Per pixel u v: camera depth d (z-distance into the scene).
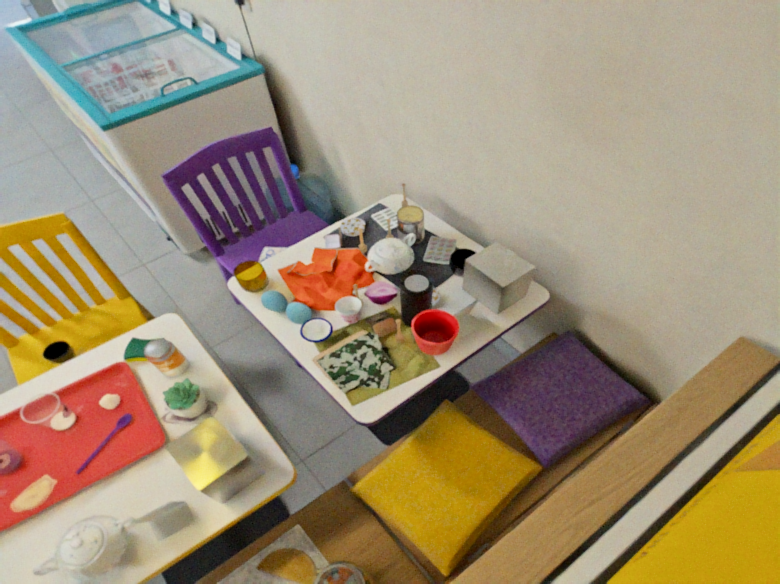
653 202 1.096
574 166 1.203
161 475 1.137
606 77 1.001
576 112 1.105
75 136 3.270
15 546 1.058
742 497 0.366
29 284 1.678
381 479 1.313
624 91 0.990
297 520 1.321
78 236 1.645
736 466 0.484
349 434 1.911
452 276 1.462
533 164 1.303
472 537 1.234
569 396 1.432
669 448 0.950
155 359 1.206
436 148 1.584
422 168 1.717
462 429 1.388
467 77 1.293
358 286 1.448
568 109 1.117
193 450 1.027
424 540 1.223
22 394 1.286
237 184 1.889
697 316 1.196
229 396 1.254
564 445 1.353
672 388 1.424
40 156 3.149
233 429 1.198
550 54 1.066
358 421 1.198
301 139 2.358
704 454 0.795
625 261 1.265
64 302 2.391
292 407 1.993
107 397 1.234
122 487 1.125
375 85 1.628
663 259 1.170
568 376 1.471
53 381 1.306
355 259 1.504
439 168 1.639
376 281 1.464
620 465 0.934
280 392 2.037
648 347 1.396
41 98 3.596
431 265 1.487
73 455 1.174
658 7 0.852
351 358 1.285
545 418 1.394
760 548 0.253
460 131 1.445
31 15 3.445
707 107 0.890
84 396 1.270
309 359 1.310
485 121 1.341
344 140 2.030
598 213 1.236
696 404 1.002
